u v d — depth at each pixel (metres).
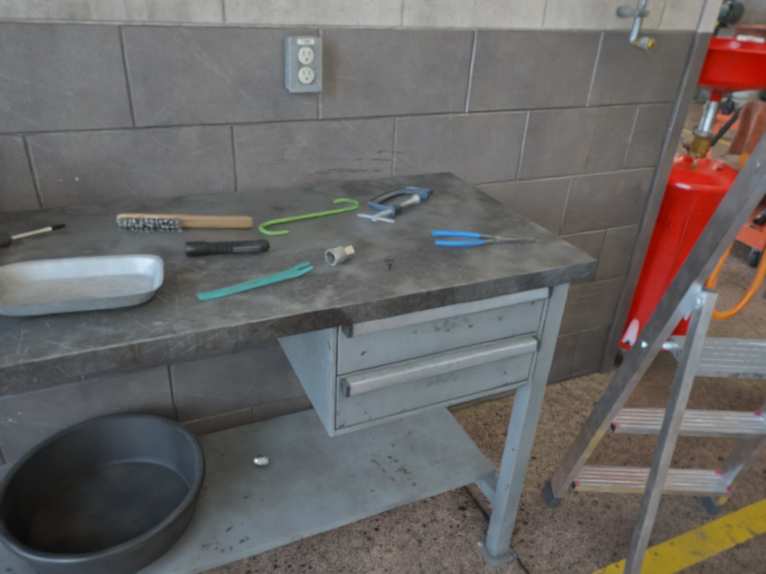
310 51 1.282
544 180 1.782
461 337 1.147
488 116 1.599
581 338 2.205
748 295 2.224
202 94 1.278
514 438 1.402
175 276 1.003
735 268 3.272
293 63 1.282
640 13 1.559
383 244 1.162
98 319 0.876
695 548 1.656
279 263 1.066
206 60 1.250
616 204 1.956
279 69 1.319
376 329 1.019
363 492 1.485
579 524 1.703
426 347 1.121
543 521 1.705
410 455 1.605
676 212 2.078
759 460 1.974
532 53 1.565
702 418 1.494
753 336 2.658
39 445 1.391
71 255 1.048
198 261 1.055
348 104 1.421
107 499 1.421
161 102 1.252
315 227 1.216
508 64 1.551
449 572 1.546
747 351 1.277
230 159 1.365
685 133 6.021
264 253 1.098
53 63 1.144
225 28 1.238
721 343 1.299
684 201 2.052
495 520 1.543
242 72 1.291
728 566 1.612
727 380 2.355
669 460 1.245
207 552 1.315
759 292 3.036
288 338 1.298
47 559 1.139
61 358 0.799
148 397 1.563
